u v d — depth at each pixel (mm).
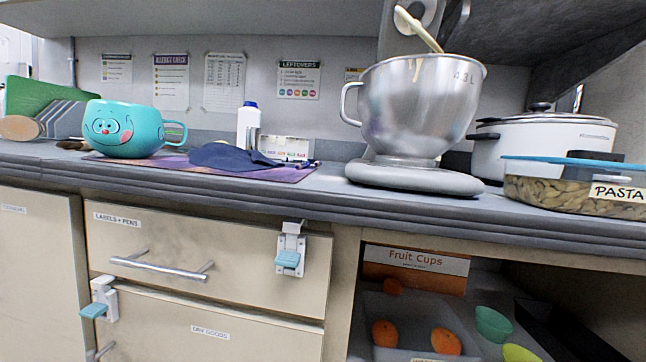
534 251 265
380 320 468
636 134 552
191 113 939
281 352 313
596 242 211
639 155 542
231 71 888
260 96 886
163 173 275
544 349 464
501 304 621
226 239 302
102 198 344
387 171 289
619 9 420
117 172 281
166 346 343
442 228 231
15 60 2024
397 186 286
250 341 318
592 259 256
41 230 354
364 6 629
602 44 514
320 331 303
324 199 245
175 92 935
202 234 307
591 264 257
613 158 358
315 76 844
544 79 679
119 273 339
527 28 527
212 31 851
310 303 296
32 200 349
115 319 343
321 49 830
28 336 396
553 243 217
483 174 508
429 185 274
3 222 367
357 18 691
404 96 274
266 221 311
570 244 214
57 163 295
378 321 465
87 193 352
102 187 288
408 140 296
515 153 438
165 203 332
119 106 330
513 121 441
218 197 265
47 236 353
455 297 640
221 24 794
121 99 981
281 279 298
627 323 430
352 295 306
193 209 326
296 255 268
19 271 376
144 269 276
